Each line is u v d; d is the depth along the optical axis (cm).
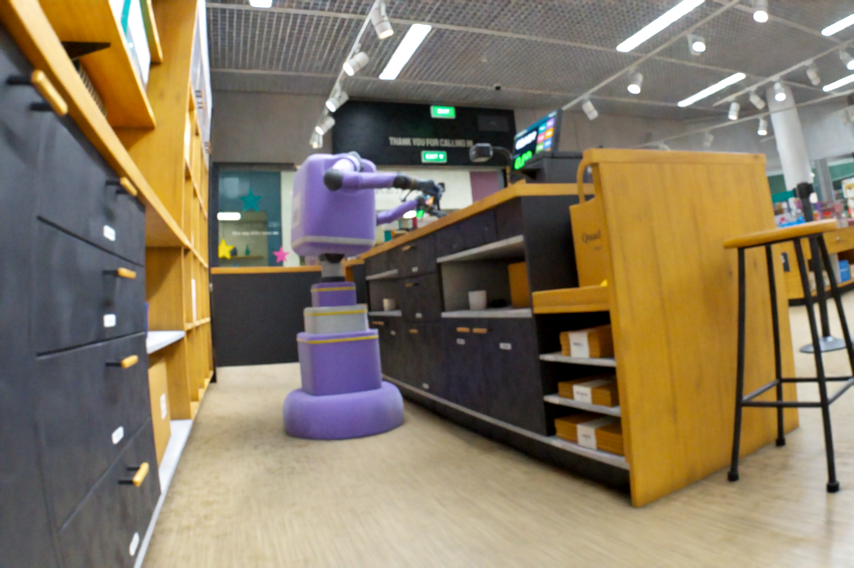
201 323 289.8
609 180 133.2
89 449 58.5
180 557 91.0
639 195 136.2
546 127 218.5
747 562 75.3
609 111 960.2
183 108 223.4
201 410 261.8
